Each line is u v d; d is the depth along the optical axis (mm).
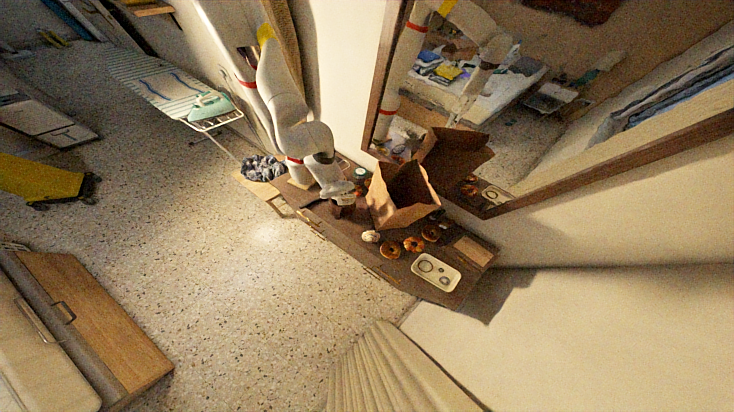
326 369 1309
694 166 375
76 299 1199
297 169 845
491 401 582
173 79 1282
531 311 740
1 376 776
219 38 349
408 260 878
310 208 953
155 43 1522
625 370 441
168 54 1544
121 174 1841
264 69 329
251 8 327
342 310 1485
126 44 1640
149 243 1575
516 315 773
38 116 1626
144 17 1274
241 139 2195
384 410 670
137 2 931
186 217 1707
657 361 418
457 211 934
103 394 924
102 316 1212
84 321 1119
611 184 478
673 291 495
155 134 2107
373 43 547
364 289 1572
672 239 494
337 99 812
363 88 689
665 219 469
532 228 740
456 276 856
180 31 1139
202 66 1344
